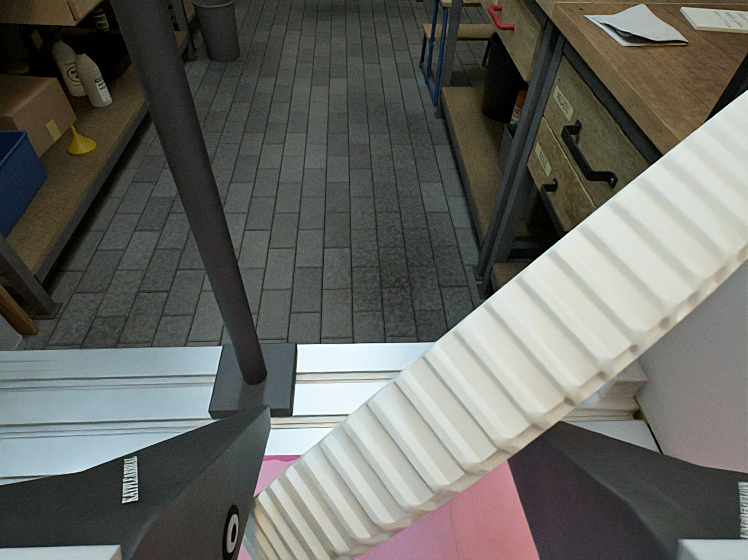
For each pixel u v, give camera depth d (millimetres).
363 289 1535
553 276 71
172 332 1393
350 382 363
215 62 2696
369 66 2736
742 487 56
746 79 226
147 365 367
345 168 2011
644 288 68
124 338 1372
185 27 2568
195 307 1465
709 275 69
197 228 230
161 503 53
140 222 1724
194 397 350
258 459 95
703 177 73
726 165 75
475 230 1759
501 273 1385
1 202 1393
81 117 1913
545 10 987
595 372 67
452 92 2189
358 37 3033
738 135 81
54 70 2181
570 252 70
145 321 1417
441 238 1722
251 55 2781
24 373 359
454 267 1620
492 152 1842
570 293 70
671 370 322
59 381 359
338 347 385
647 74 715
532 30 1108
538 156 1069
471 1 2109
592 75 833
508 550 286
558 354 69
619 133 749
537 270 71
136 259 1594
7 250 1240
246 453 86
